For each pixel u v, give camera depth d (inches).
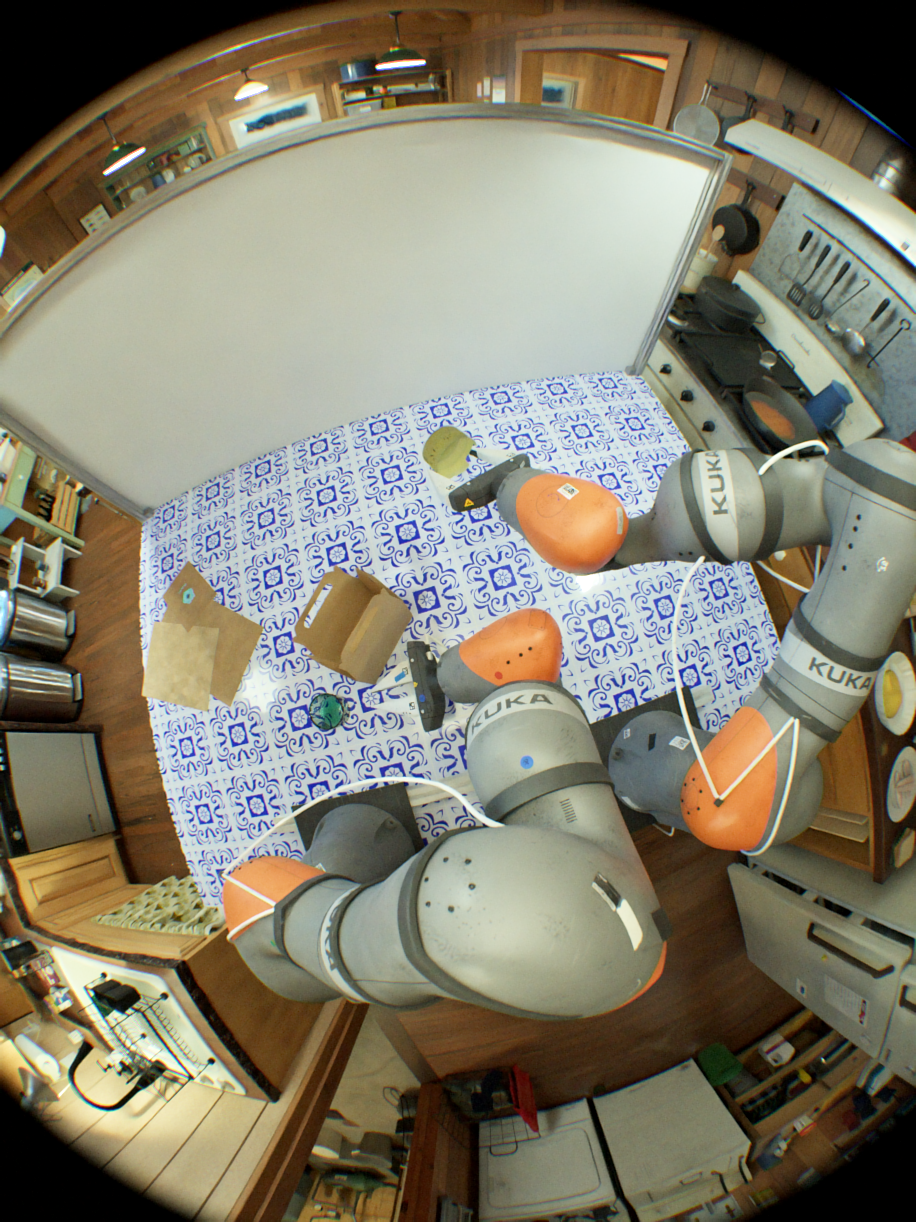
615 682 33.55
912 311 12.17
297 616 35.24
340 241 18.21
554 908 5.98
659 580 35.44
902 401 22.16
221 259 15.47
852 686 10.76
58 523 62.58
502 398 40.19
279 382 30.31
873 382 25.33
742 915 47.63
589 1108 38.66
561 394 40.33
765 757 13.32
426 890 6.98
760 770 13.38
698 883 55.51
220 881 29.72
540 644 19.34
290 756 32.58
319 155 10.18
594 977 5.43
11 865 24.39
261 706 33.53
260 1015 28.34
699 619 34.59
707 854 56.71
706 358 36.31
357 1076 45.36
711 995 48.57
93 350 15.80
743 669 33.47
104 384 19.52
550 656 19.66
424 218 18.03
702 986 49.50
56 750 45.89
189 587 36.08
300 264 19.02
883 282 13.71
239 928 12.08
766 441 35.18
